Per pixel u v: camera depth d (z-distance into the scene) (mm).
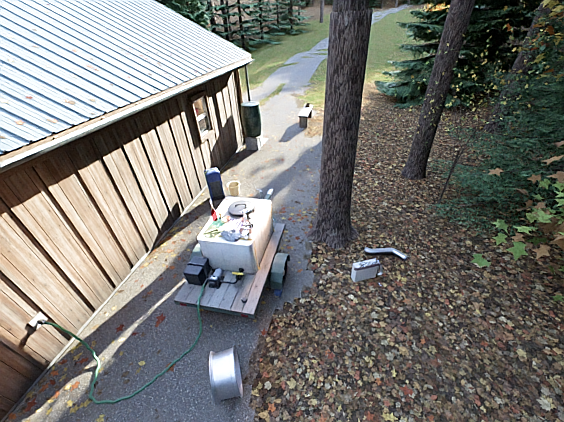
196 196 5945
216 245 3264
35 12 3972
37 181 2789
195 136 5647
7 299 2634
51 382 2990
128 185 3994
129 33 4873
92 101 3101
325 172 3972
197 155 5800
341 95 3237
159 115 4499
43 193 2857
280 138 8710
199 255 3837
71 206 3172
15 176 2596
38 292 2909
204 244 3303
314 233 4682
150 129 4325
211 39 6726
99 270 3645
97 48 3972
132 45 4575
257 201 3894
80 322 3443
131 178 4037
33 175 2747
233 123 7479
